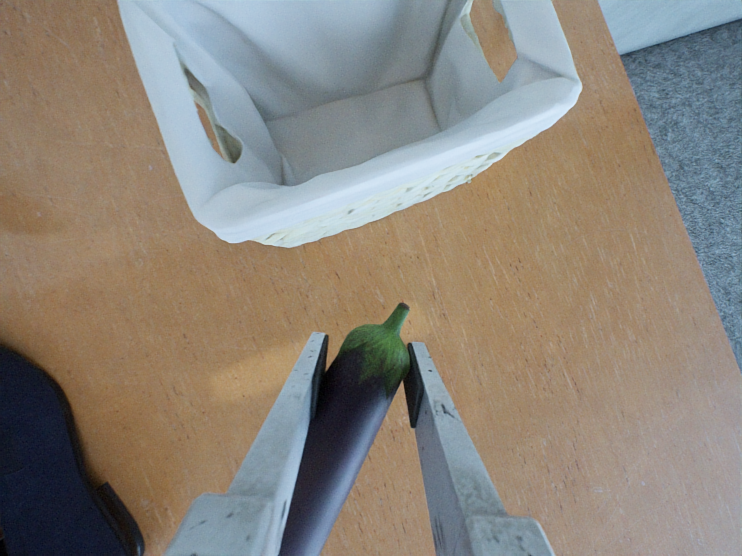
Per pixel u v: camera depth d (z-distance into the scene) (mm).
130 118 283
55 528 221
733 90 1309
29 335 271
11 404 235
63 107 280
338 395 111
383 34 217
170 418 275
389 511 282
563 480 292
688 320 305
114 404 273
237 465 276
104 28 284
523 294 297
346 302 287
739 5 1193
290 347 283
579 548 290
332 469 107
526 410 293
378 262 290
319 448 108
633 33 1135
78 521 234
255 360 281
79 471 255
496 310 295
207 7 160
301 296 285
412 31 231
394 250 291
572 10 310
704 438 301
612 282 302
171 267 280
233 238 158
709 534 298
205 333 279
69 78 281
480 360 292
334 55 217
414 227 293
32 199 275
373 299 289
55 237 275
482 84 209
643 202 307
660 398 300
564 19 310
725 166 1293
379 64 249
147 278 278
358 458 112
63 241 275
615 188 306
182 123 148
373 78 260
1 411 230
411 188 224
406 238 293
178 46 161
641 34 1163
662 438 299
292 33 192
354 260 289
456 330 292
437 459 83
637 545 294
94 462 270
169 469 273
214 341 279
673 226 308
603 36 311
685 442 300
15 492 215
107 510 256
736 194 1291
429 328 290
